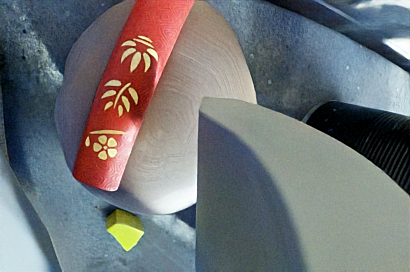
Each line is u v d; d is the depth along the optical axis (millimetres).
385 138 130
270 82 195
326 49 201
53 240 183
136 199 104
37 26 130
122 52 75
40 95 146
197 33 90
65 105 89
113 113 79
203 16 95
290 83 201
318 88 212
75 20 137
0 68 130
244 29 174
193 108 97
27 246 53
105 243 199
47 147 159
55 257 75
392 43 224
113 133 81
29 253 53
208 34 93
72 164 96
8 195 52
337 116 181
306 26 188
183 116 96
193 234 223
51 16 131
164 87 91
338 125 173
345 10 188
